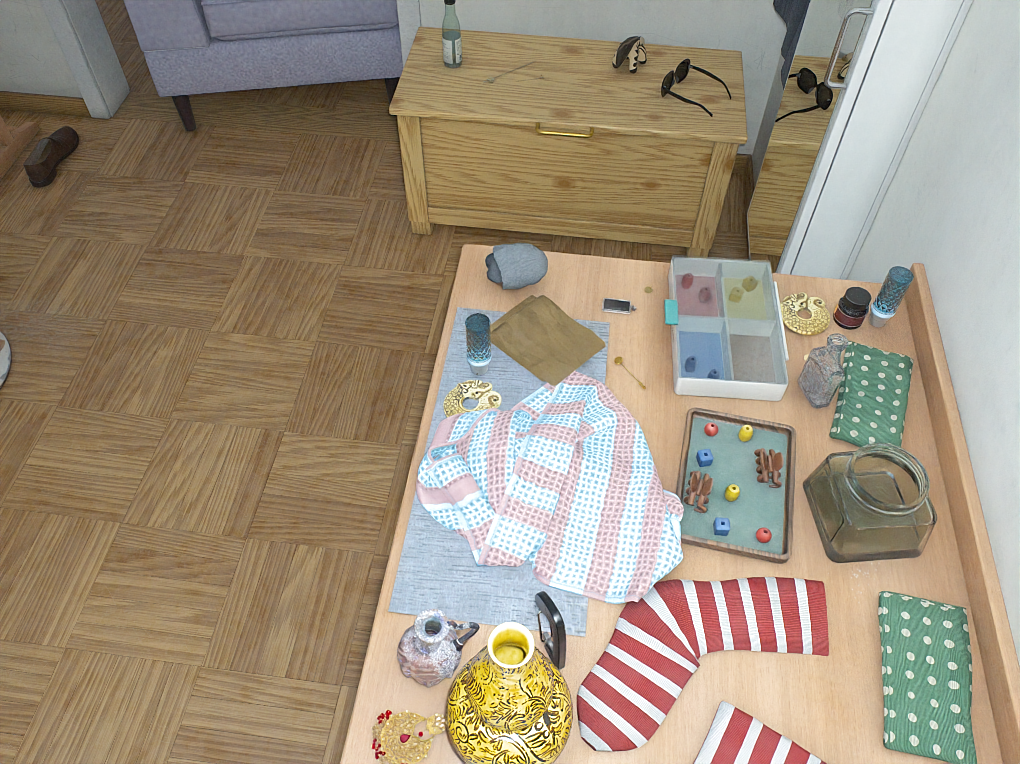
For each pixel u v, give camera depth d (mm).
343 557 1927
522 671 661
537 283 1235
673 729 855
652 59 2348
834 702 872
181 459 2085
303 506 2007
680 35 2438
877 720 862
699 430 1071
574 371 1121
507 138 2260
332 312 2385
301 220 2618
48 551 1932
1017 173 997
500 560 938
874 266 1456
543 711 705
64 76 2828
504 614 927
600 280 1240
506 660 754
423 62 2332
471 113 2190
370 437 2128
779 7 2060
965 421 1061
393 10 2633
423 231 2571
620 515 987
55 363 2267
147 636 1812
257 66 2705
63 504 2006
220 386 2223
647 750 843
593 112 2196
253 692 1741
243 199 2676
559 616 819
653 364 1144
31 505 2004
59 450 2098
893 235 1381
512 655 752
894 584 952
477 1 2436
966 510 966
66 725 1699
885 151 1369
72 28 2673
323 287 2444
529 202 2422
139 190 2700
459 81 2278
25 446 2105
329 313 2382
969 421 1050
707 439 1063
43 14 2654
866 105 1310
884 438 1055
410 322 2364
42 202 2661
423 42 2393
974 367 1052
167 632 1818
